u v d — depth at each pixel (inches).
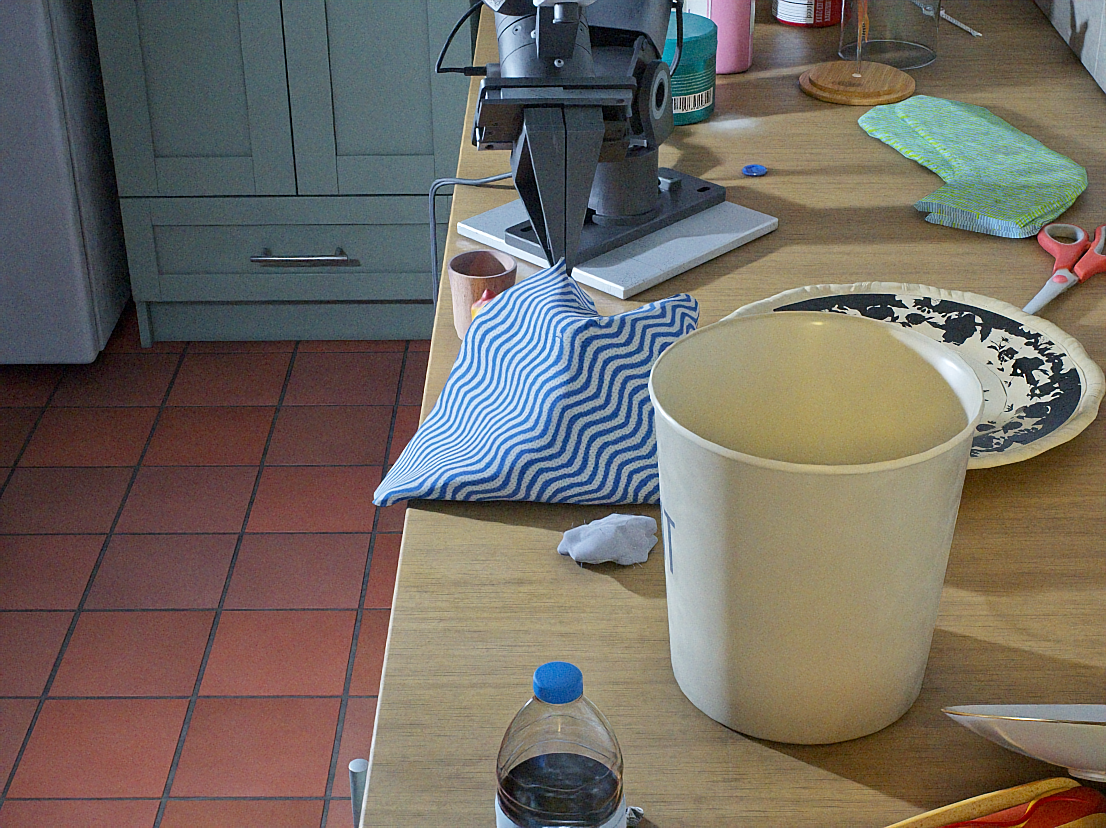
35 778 89.21
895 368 37.00
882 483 32.35
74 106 119.35
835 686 34.84
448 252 56.76
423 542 42.32
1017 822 31.93
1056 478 44.48
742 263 55.77
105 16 117.34
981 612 39.62
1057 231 57.07
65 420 120.72
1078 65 71.84
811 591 33.55
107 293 127.45
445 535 42.57
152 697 94.83
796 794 34.52
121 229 131.47
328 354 128.65
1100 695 37.04
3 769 89.82
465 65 118.70
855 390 37.72
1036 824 32.03
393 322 129.83
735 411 37.93
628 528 41.46
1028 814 32.09
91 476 114.37
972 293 51.43
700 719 36.52
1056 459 45.27
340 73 119.37
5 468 115.36
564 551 41.34
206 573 104.69
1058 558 41.42
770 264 55.68
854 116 67.06
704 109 66.58
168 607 101.80
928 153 62.80
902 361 36.83
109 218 128.11
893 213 59.04
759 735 35.79
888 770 35.10
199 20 117.73
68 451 117.13
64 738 91.86
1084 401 45.99
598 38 56.41
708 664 35.68
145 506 111.15
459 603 40.15
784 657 34.51
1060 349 48.72
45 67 113.89
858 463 38.32
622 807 27.24
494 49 74.52
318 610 101.49
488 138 47.11
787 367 37.80
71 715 93.47
